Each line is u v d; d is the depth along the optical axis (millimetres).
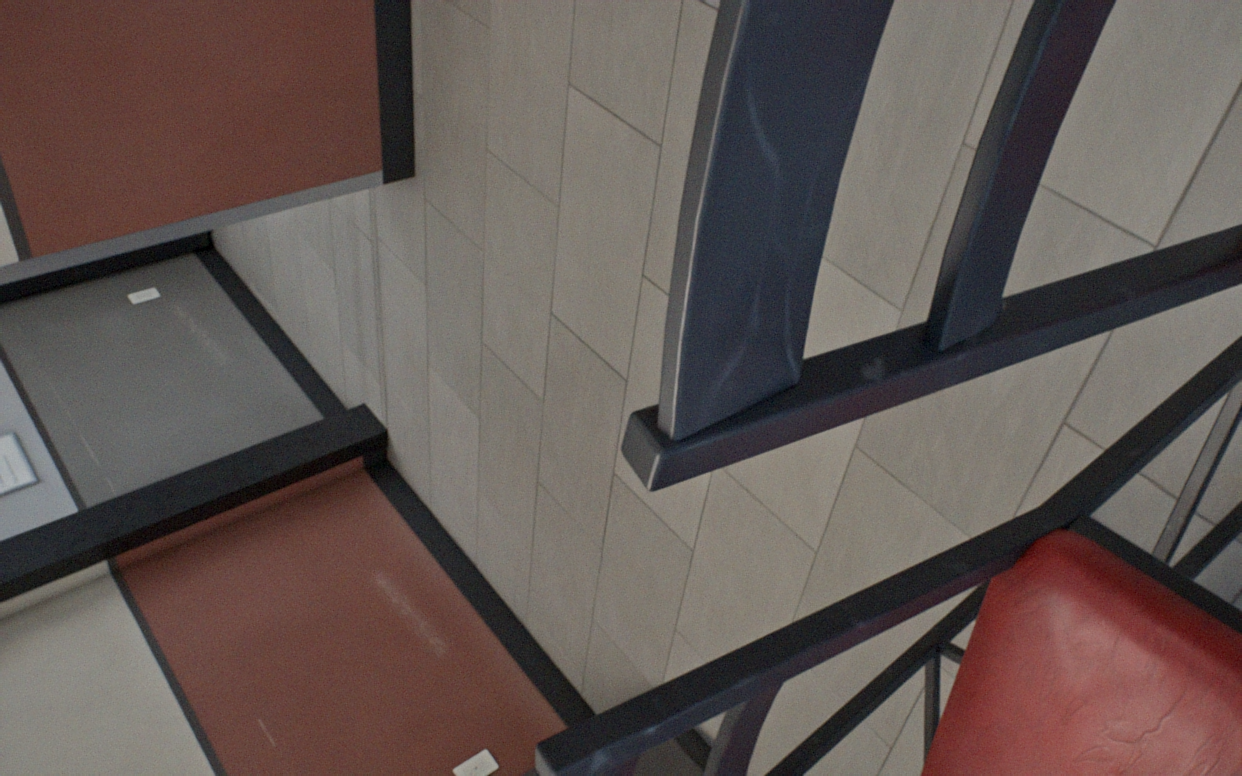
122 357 4231
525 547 3219
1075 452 1517
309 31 2485
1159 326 1350
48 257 2404
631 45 1992
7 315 4349
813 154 306
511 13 2274
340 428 3831
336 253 3638
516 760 3085
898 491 1835
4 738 2966
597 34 2062
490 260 2748
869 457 1865
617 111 2097
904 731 2055
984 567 658
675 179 2025
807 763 1208
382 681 3236
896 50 1522
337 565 3556
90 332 4325
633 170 2122
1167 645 608
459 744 3104
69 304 4447
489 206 2651
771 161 295
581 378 2583
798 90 284
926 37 1474
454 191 2775
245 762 2989
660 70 1950
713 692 566
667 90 1954
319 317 4025
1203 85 1206
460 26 2461
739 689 574
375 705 3171
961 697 761
